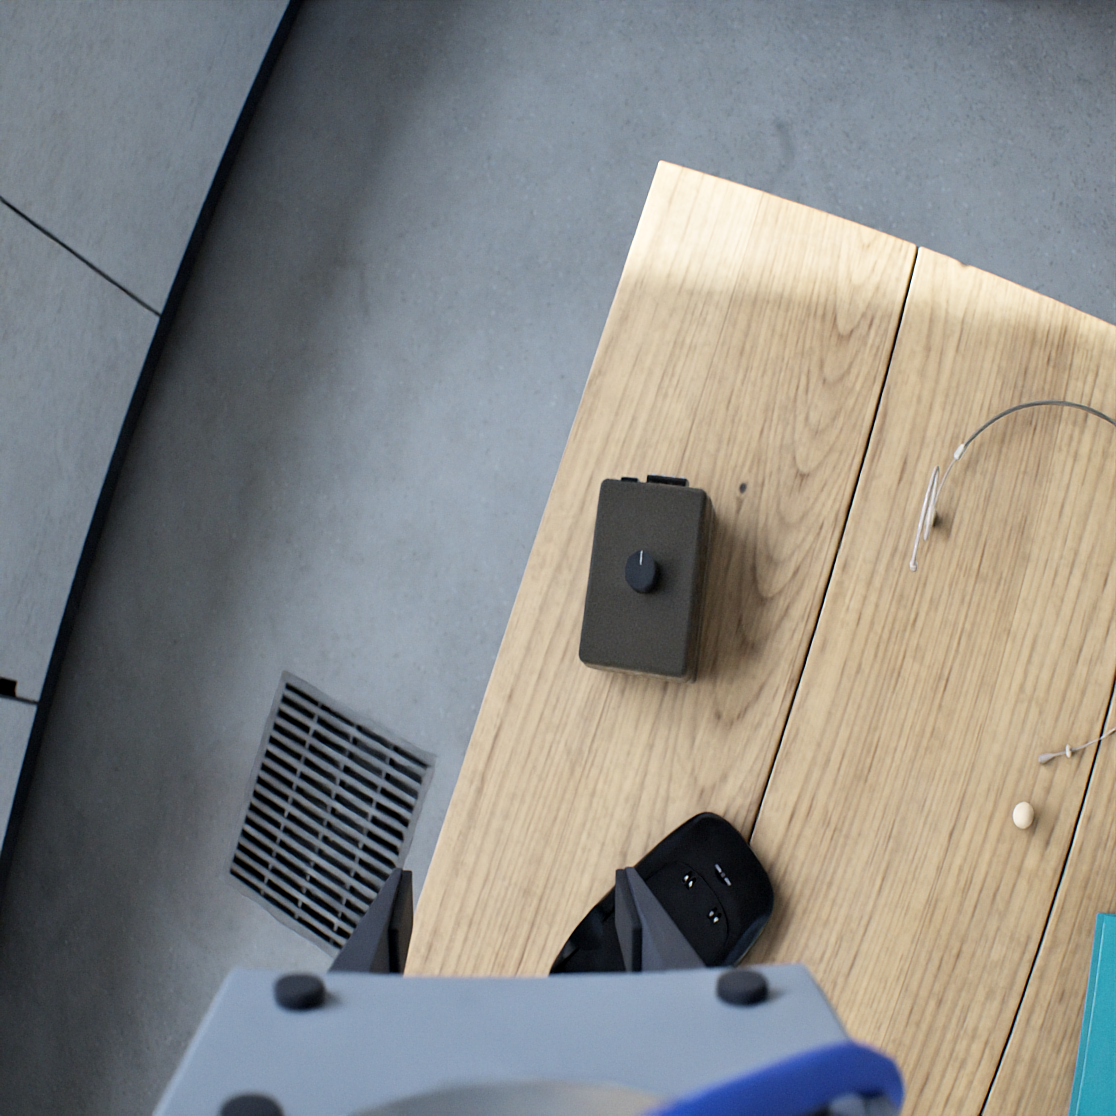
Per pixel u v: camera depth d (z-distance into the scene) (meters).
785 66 1.616
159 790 1.740
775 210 0.597
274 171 1.888
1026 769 0.506
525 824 0.581
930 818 0.518
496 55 1.782
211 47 1.686
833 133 1.573
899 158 1.534
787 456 0.572
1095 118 1.446
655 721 0.570
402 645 1.644
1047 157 1.462
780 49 1.623
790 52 1.617
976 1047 0.489
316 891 1.620
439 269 1.738
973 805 0.512
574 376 1.633
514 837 0.582
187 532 1.807
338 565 1.702
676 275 0.608
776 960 0.529
